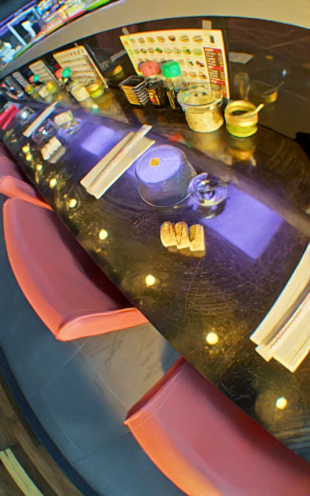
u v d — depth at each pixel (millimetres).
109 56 504
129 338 1069
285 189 324
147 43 364
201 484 139
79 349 1155
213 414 263
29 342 1315
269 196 333
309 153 322
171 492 633
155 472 723
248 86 322
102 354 1092
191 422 221
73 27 399
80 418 991
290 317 258
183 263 357
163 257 374
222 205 363
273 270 295
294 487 118
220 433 227
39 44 580
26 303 1441
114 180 481
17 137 900
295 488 115
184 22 258
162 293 354
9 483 474
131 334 1073
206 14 204
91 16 328
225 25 217
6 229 427
